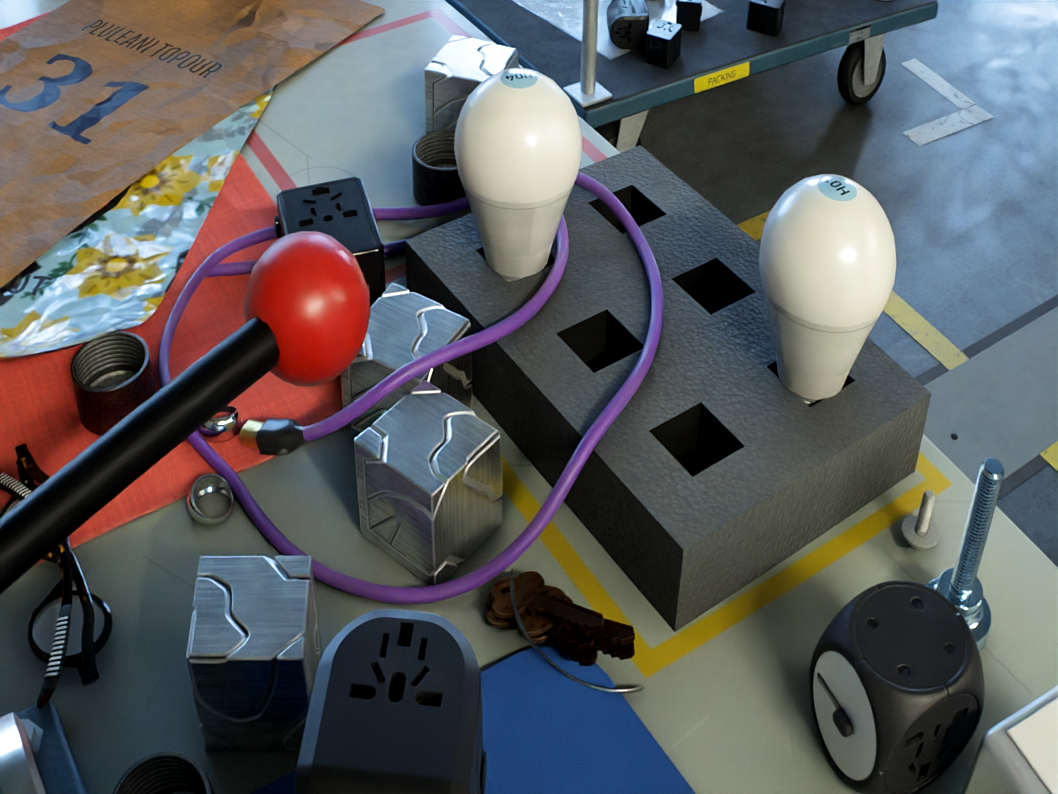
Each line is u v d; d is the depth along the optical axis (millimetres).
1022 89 2637
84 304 657
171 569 536
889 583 466
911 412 556
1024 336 2025
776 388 561
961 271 2149
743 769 472
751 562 530
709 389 560
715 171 2343
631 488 517
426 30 881
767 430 542
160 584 530
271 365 398
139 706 486
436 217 720
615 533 537
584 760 471
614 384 561
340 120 794
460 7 2343
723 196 2285
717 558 512
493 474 538
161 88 819
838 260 507
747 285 613
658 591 520
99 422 585
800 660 508
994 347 2003
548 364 570
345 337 402
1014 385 1938
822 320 519
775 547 536
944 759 458
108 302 657
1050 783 405
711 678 502
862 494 562
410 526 524
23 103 810
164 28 884
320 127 788
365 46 864
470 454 521
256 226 711
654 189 669
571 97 2100
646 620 523
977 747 476
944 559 546
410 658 415
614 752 473
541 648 507
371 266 612
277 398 611
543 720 483
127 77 831
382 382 549
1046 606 526
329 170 753
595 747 475
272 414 603
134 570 535
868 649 445
